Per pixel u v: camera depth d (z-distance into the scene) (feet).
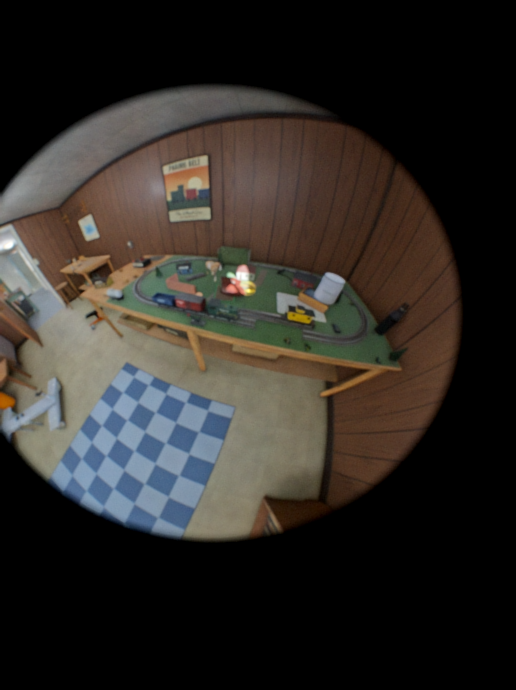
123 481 1.325
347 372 2.467
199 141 1.823
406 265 1.177
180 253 4.846
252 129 1.357
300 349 1.654
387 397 1.127
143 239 4.809
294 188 2.204
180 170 2.549
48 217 3.929
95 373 3.580
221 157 2.099
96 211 4.163
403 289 1.282
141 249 5.235
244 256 3.533
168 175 2.713
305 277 2.645
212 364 4.037
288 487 1.269
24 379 2.669
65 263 6.170
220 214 3.375
